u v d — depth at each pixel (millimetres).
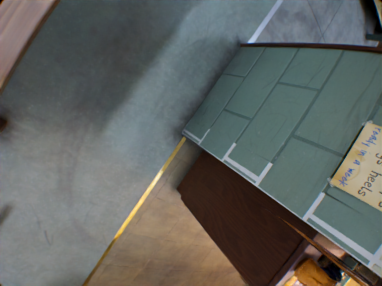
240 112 1052
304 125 777
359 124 633
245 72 1166
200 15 1112
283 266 807
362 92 665
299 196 676
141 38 1014
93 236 1315
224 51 1275
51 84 895
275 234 901
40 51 822
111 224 1351
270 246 891
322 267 1059
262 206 1006
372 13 2022
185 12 1066
